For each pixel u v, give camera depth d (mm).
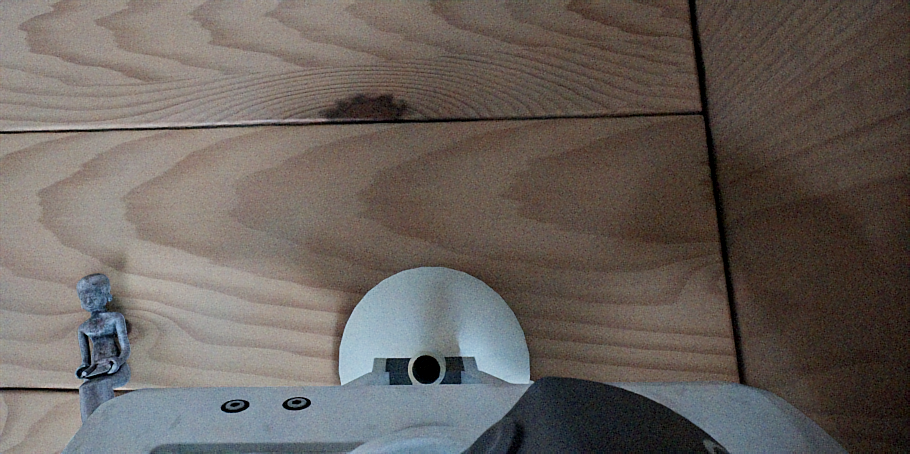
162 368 322
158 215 344
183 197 345
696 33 343
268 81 357
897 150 191
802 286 245
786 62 253
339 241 329
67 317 335
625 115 333
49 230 348
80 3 384
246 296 327
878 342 202
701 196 315
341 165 340
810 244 239
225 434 184
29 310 338
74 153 359
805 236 242
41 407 324
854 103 211
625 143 326
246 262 332
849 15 213
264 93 356
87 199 351
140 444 181
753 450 165
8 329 336
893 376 196
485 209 325
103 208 348
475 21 353
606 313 306
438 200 329
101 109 364
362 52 356
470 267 319
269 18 368
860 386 212
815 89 233
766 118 270
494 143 334
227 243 336
